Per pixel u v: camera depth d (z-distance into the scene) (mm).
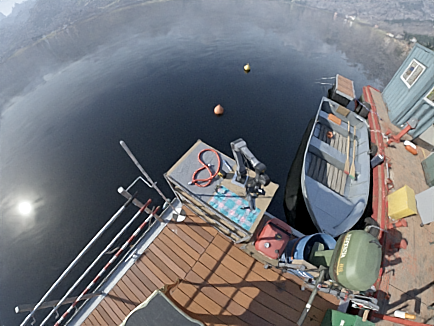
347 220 2114
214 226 1930
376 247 671
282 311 1339
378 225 1817
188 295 1503
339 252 825
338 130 3659
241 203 1284
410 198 1552
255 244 1446
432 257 1240
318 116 3592
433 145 2481
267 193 1330
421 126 2644
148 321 829
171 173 1462
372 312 1072
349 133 3340
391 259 1443
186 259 1759
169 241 1888
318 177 2951
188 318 860
